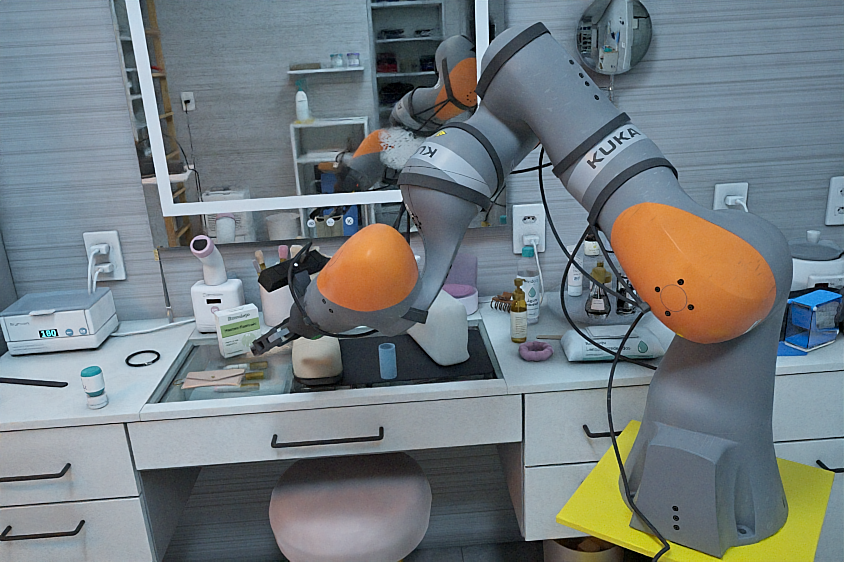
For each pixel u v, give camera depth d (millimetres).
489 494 1953
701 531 941
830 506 1428
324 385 1331
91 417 1272
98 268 1648
